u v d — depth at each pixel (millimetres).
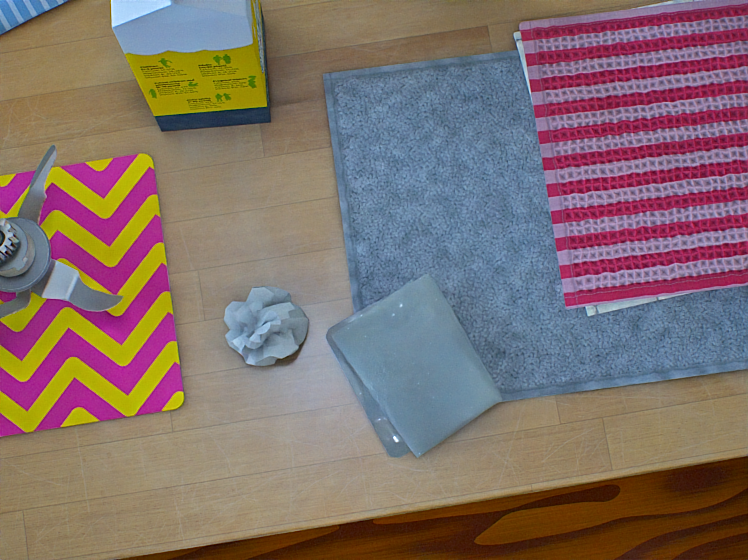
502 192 1092
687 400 1062
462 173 1095
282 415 1061
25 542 1041
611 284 1071
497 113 1106
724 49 1110
